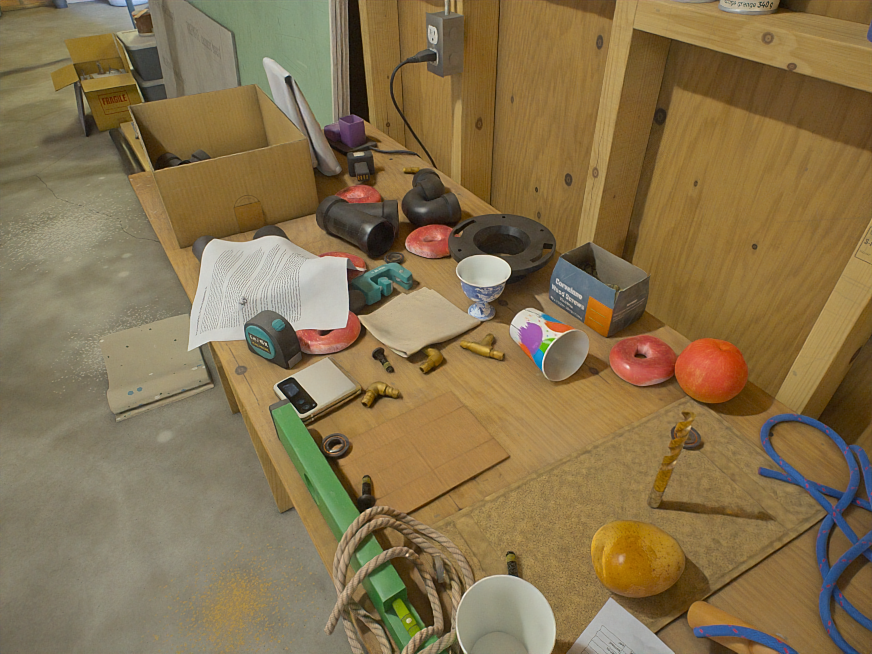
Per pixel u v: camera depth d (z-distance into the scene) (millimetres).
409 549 548
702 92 817
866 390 773
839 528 609
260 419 736
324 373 773
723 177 837
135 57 3418
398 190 1206
